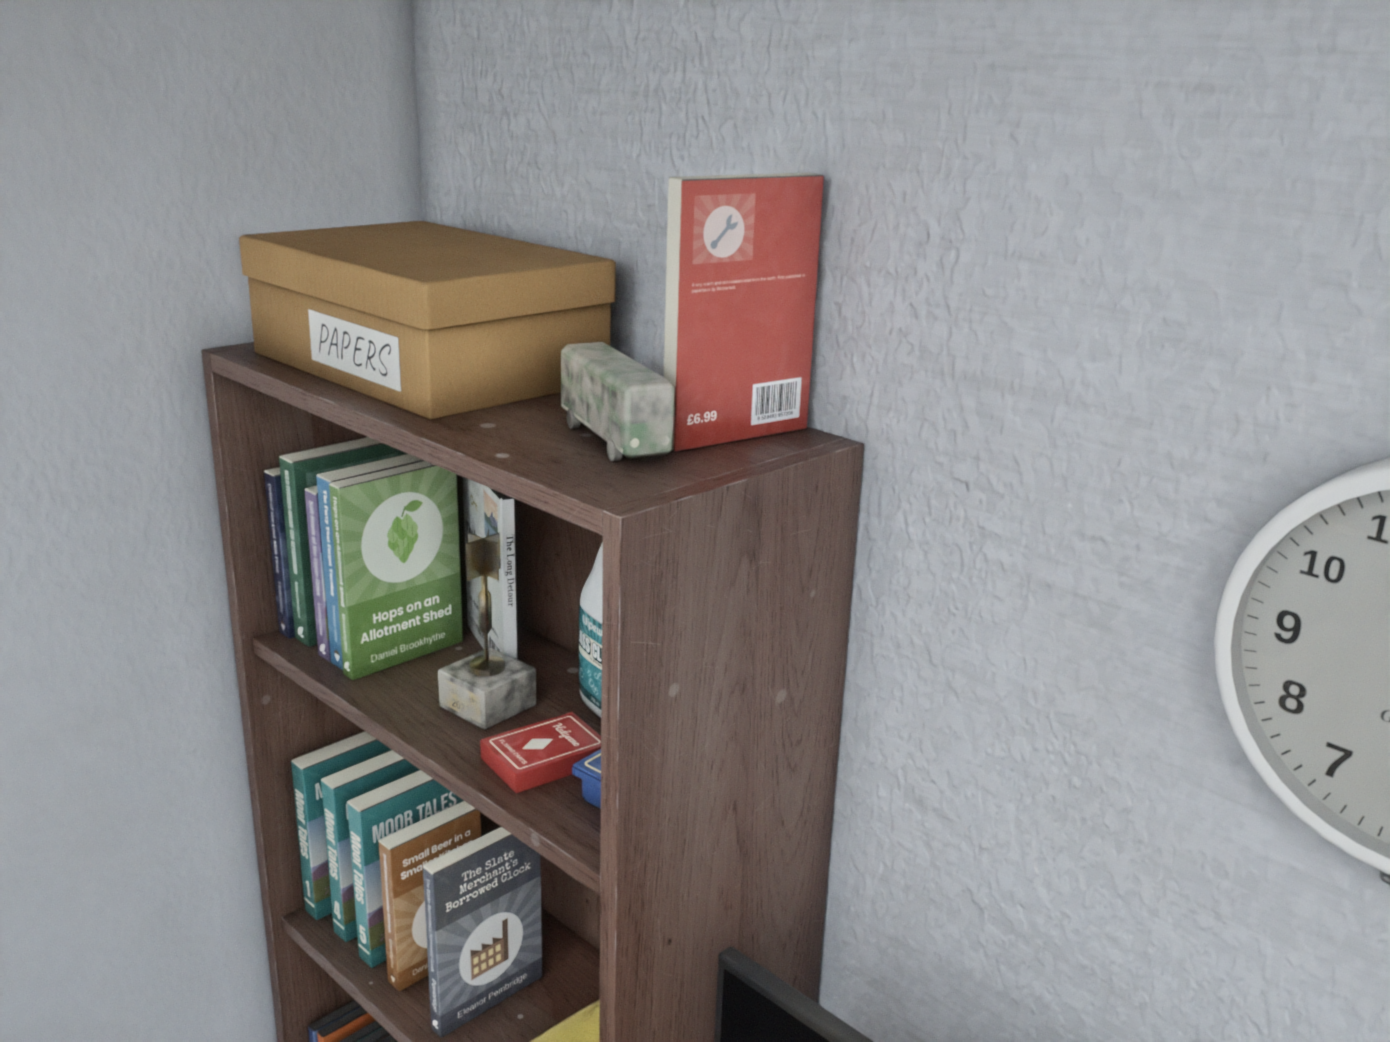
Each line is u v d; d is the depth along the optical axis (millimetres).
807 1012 868
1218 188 747
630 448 888
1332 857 793
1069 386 846
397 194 1303
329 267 1040
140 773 1274
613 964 932
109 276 1119
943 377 915
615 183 1110
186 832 1331
